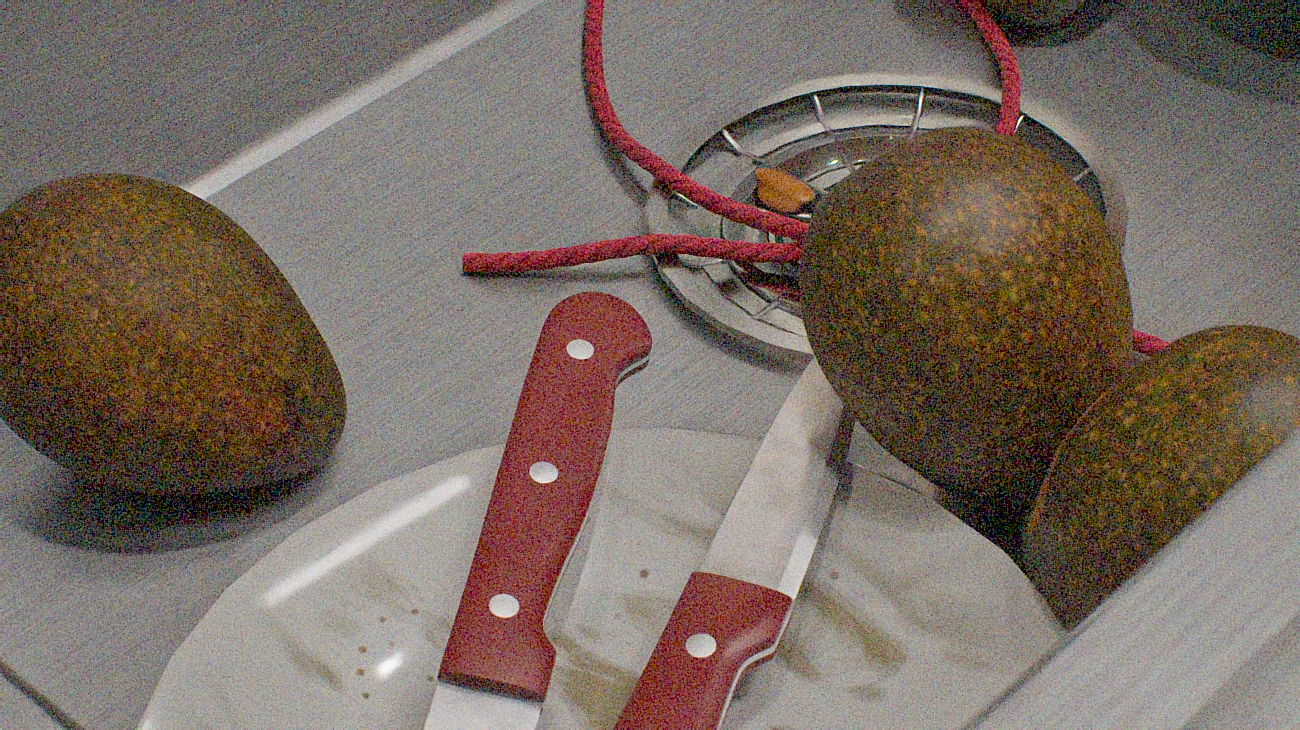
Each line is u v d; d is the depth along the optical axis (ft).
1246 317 2.252
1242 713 1.067
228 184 2.480
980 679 1.878
